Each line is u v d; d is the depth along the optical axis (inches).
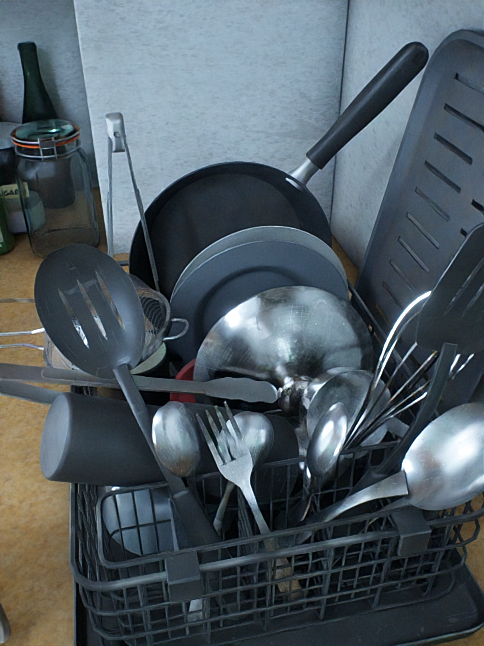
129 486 19.03
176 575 16.39
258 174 28.56
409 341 28.41
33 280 39.12
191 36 35.30
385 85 25.46
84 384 21.00
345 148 39.49
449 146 27.42
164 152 38.67
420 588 21.06
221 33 35.54
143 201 40.16
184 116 37.70
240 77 37.10
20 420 29.12
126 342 17.76
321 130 39.97
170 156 38.89
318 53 37.26
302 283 26.14
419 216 27.98
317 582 20.40
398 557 18.52
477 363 23.00
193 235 29.84
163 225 29.30
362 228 38.38
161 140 38.22
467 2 24.78
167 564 16.65
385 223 30.50
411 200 28.67
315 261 25.24
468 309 15.91
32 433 28.44
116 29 34.32
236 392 22.50
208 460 19.27
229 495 19.41
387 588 22.02
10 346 25.47
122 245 41.57
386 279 30.61
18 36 43.71
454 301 15.69
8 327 35.09
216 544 17.11
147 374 24.27
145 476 18.76
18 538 23.95
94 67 35.16
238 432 18.12
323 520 17.93
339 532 20.05
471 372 24.10
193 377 23.56
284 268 25.33
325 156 27.25
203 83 36.86
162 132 37.96
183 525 18.67
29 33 43.75
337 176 41.52
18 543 23.77
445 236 26.04
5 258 41.38
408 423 28.10
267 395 22.84
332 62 37.73
